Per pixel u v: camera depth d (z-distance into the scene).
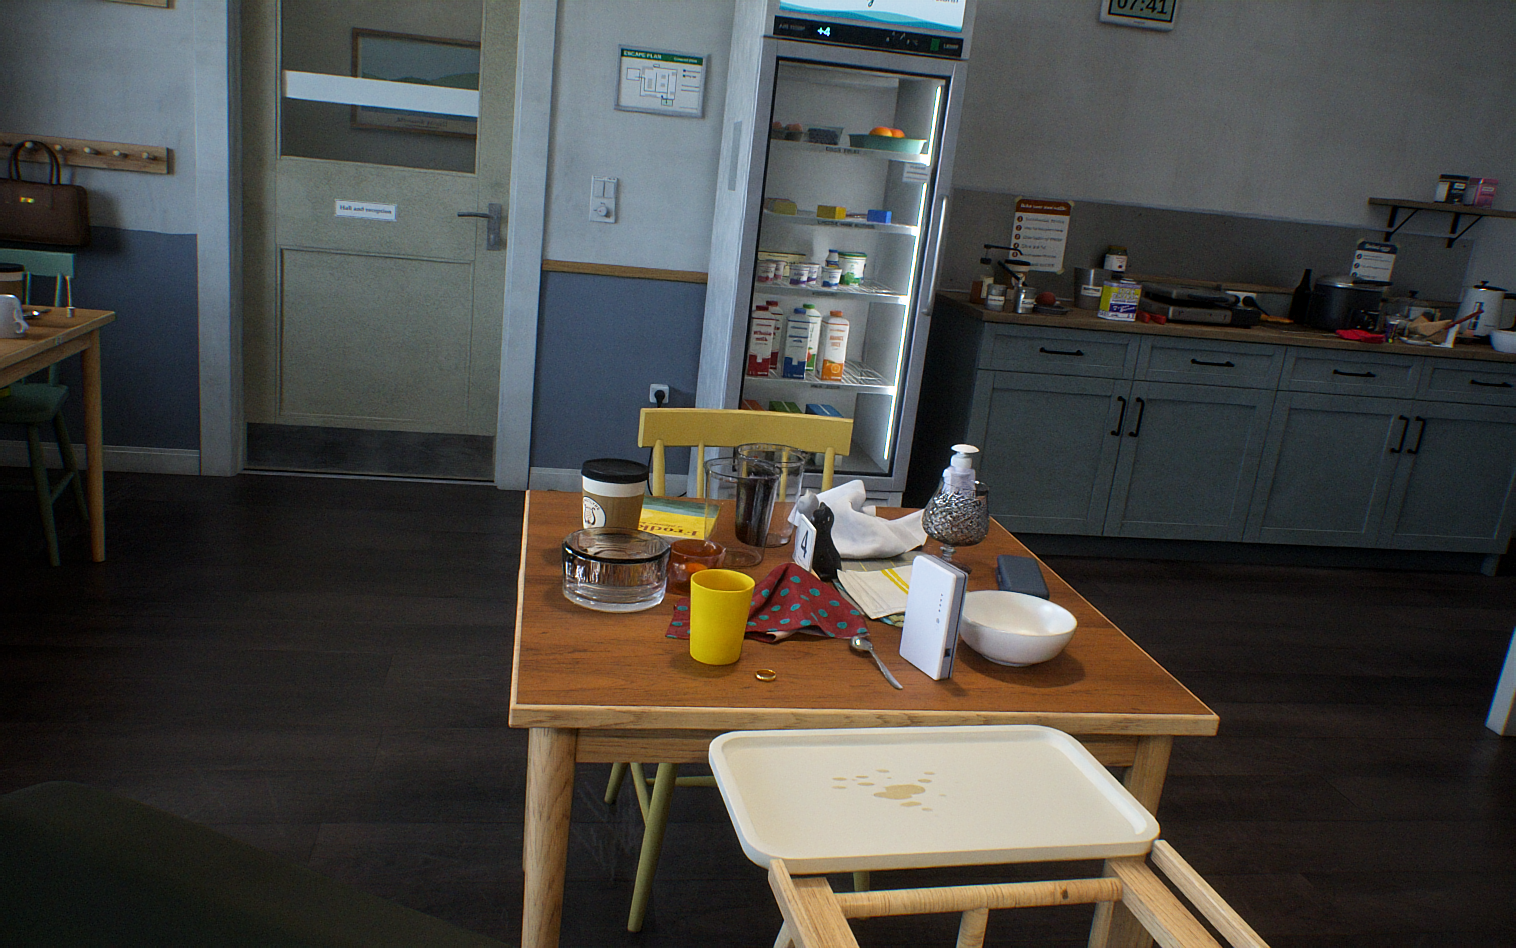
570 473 4.421
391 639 3.043
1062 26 4.253
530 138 4.058
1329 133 4.529
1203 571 4.272
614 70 4.052
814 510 1.753
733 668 1.388
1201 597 3.991
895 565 1.793
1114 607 3.811
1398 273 4.738
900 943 2.054
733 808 1.090
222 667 2.801
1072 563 4.212
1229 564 4.386
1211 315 4.142
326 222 4.115
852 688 1.367
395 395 4.332
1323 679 3.399
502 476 4.376
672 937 2.009
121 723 2.510
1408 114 4.558
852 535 1.819
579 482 4.432
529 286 4.198
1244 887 2.327
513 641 3.105
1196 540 4.366
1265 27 4.373
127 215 3.937
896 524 1.879
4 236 3.782
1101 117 4.370
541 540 1.755
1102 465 4.144
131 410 4.114
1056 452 4.111
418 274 4.225
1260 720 3.086
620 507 1.640
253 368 4.214
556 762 1.300
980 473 4.087
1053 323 3.951
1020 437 4.073
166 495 3.958
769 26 3.429
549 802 1.313
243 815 2.229
